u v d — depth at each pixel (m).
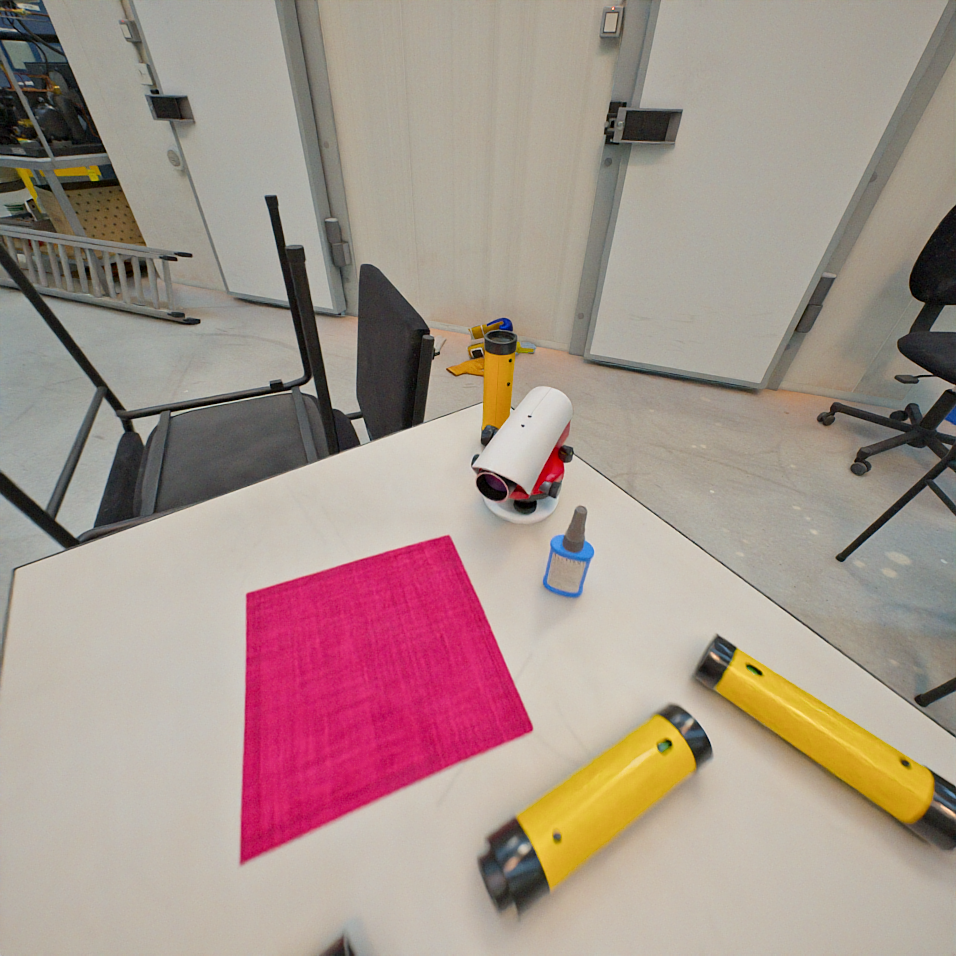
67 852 0.273
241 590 0.419
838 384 2.103
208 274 3.086
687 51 1.527
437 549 0.460
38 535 1.390
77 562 0.440
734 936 0.251
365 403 1.069
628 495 0.531
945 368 1.443
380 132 2.154
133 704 0.339
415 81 1.979
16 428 1.825
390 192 2.309
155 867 0.268
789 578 1.320
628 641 0.387
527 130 1.940
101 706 0.338
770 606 0.417
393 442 0.604
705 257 1.867
